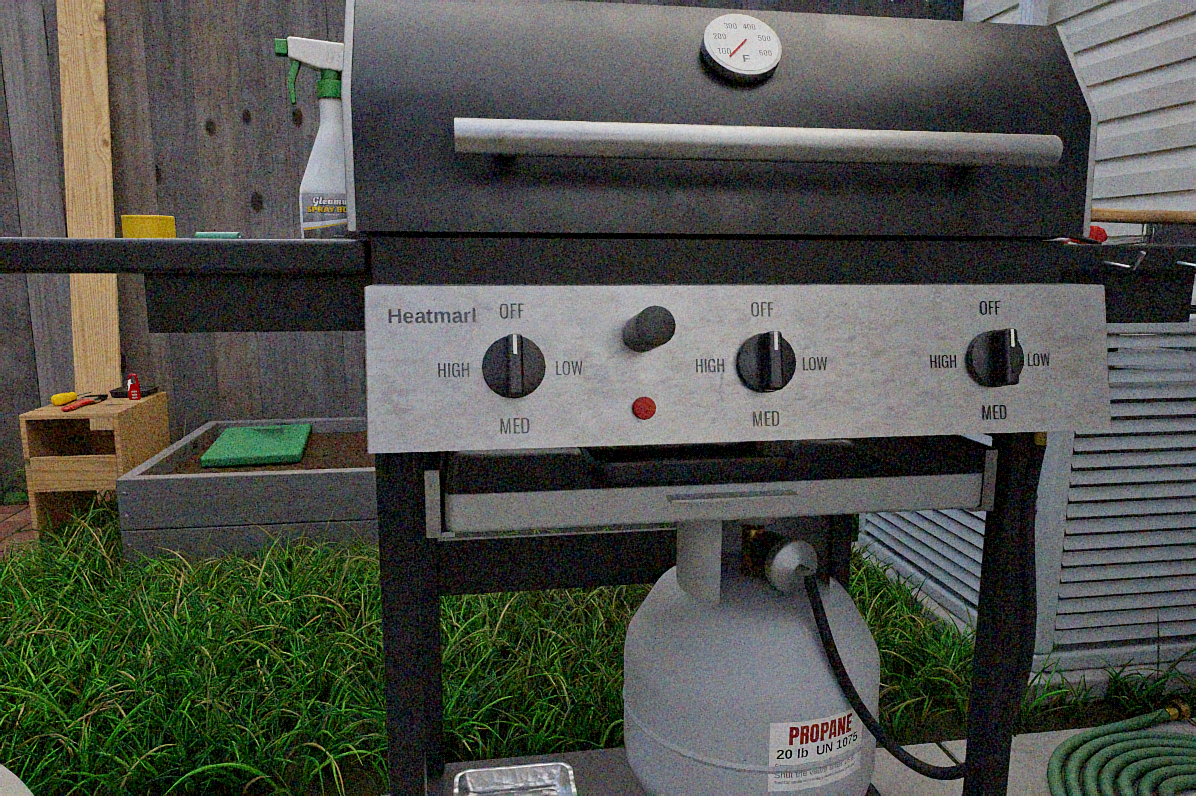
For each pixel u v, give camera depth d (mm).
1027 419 695
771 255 716
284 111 2824
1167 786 1298
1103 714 1557
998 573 824
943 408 683
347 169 641
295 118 2835
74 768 1286
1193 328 1525
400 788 760
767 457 877
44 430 2348
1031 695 1568
